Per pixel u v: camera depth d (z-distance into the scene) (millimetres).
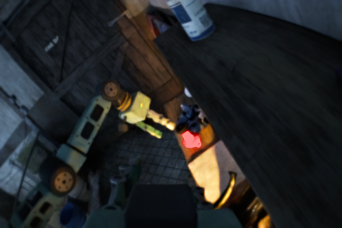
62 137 2785
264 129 215
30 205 438
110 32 2235
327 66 210
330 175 136
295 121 197
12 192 2565
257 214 426
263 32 342
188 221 78
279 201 153
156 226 77
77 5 1974
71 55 2235
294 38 282
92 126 600
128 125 2902
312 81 213
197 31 447
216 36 430
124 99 666
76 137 558
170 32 617
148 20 1930
